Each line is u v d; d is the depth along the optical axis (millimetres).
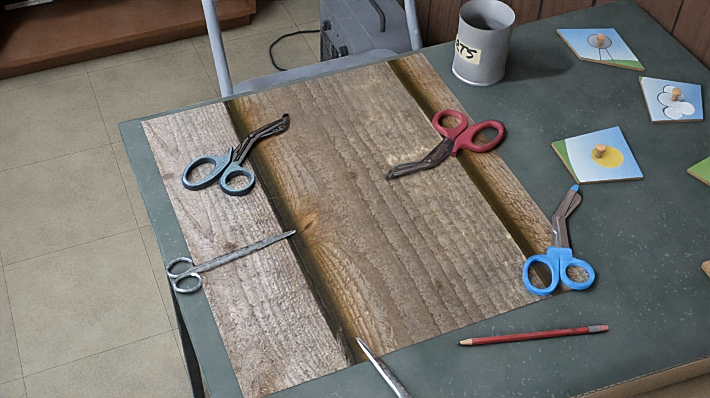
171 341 1821
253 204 1124
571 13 1427
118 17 2458
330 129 1224
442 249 1079
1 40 2376
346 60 1741
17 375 1758
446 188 1151
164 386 1748
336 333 992
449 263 1064
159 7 2495
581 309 1022
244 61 2460
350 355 972
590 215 1124
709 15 1346
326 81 1295
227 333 989
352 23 2087
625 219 1121
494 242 1089
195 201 1126
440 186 1153
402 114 1249
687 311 1024
